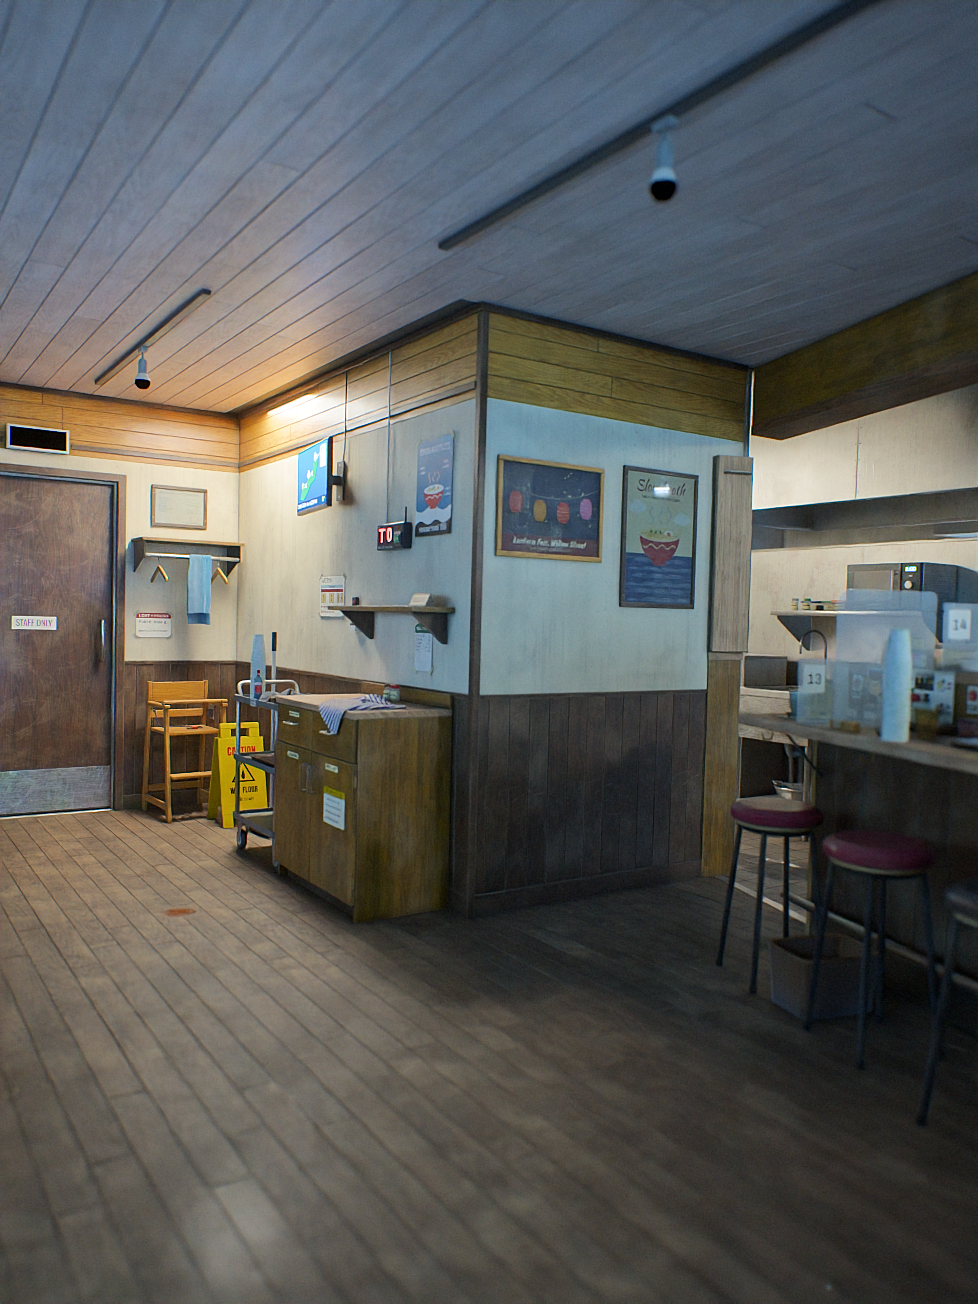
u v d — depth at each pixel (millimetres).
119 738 5969
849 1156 2284
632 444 4395
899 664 2906
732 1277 1850
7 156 2748
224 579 5897
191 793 6232
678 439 4549
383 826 3955
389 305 3981
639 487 4420
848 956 3278
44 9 2067
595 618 4324
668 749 4607
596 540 4296
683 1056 2788
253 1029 2894
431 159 2701
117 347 4728
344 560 4999
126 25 2117
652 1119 2430
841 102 2353
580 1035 2911
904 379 3760
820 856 3751
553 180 2772
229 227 3215
